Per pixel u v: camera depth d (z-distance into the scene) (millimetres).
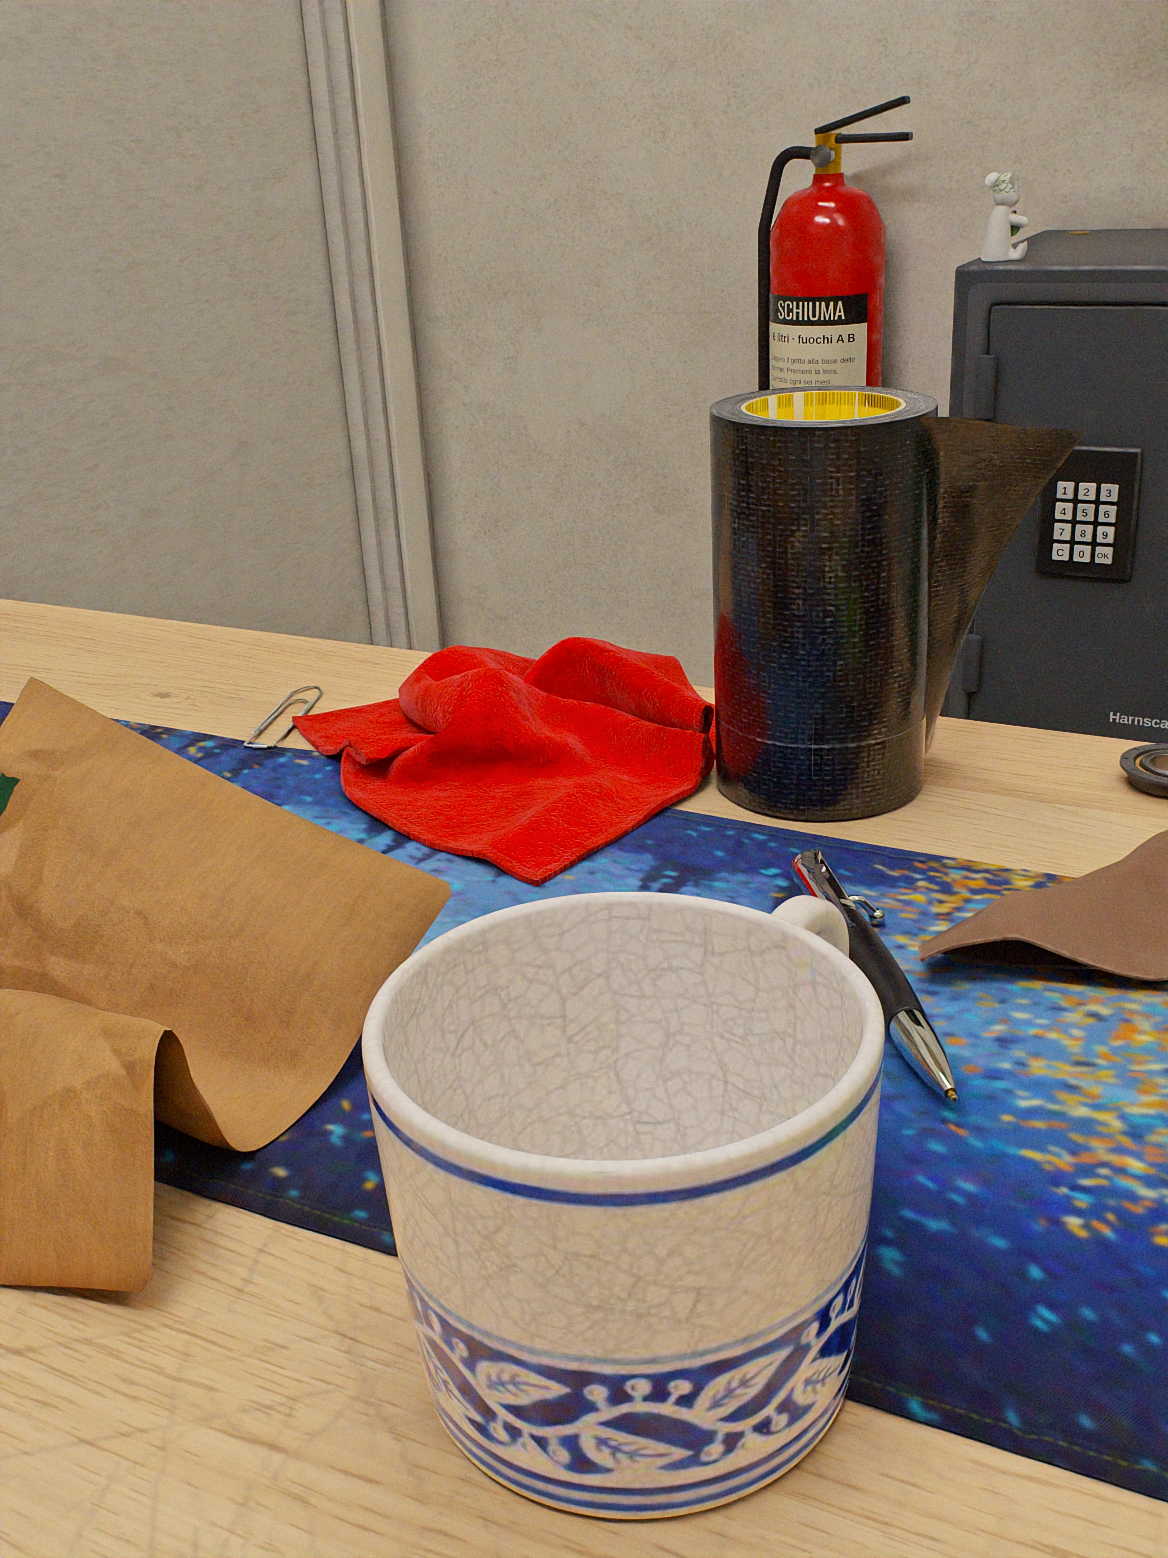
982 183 1846
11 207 1669
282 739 652
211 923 420
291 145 2063
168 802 440
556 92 2042
